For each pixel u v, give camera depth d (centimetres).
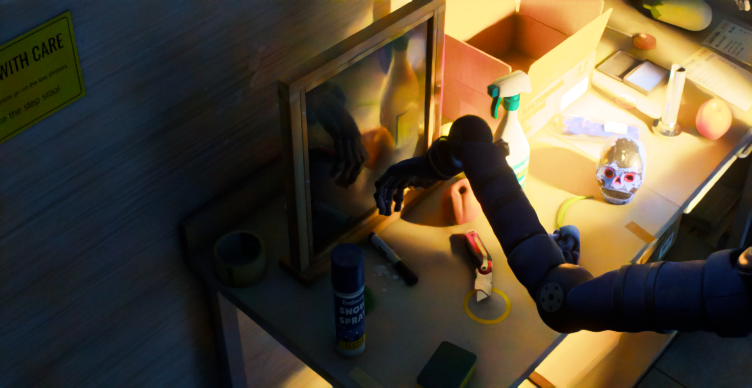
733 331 114.1
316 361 155.2
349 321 150.6
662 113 205.9
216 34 156.3
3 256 140.7
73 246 151.5
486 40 212.4
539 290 134.6
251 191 177.8
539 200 184.5
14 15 124.4
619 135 181.6
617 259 172.6
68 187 145.5
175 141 159.7
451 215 175.4
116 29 139.6
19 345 150.8
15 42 126.1
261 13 162.2
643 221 180.2
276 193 183.8
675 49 225.3
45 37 129.8
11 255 141.9
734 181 296.9
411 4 160.6
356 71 157.9
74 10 132.1
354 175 170.6
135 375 177.4
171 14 146.8
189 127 160.9
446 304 164.6
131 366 175.4
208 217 171.5
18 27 125.8
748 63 221.2
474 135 149.1
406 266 168.8
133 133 151.5
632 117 204.6
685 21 228.2
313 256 167.6
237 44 161.1
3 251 140.3
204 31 153.9
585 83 208.6
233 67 162.8
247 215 179.9
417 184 168.6
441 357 151.8
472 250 171.4
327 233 172.0
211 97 161.9
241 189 175.6
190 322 183.6
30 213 141.5
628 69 217.8
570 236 172.4
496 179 144.5
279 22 166.7
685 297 117.6
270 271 170.1
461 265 171.5
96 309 161.8
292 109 145.9
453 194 175.0
